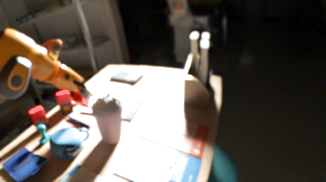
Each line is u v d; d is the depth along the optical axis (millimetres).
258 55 991
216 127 322
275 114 549
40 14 1335
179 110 447
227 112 937
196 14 1471
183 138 371
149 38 3156
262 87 755
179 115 434
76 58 1710
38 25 1769
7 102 1953
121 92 678
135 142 454
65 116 725
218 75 1277
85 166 485
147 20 3104
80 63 1715
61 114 750
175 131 402
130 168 403
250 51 1137
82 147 547
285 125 447
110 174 425
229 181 388
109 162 454
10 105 1985
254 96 789
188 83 394
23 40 392
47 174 528
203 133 339
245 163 609
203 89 355
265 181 440
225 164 439
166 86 563
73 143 498
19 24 1500
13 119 2460
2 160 681
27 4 1638
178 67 1808
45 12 1270
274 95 614
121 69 843
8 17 2008
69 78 483
